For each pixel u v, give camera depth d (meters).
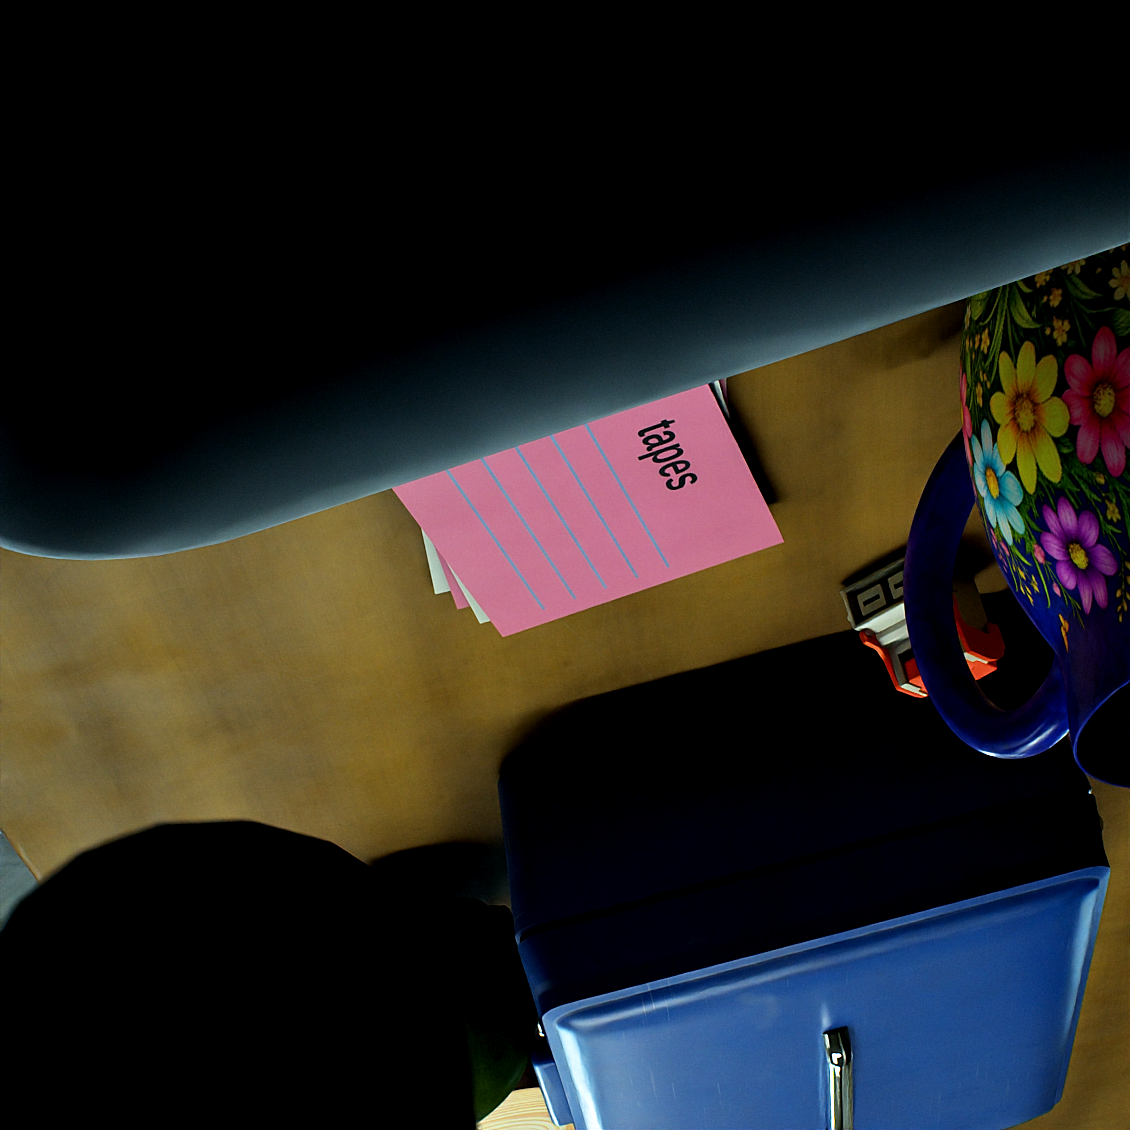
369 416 0.416
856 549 0.804
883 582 0.819
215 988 0.084
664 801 0.859
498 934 0.925
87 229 0.425
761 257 0.408
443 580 0.758
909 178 0.405
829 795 0.854
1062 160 0.403
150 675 0.771
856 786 0.854
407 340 0.414
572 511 0.726
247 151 0.425
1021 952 0.872
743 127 0.410
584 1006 0.837
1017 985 0.900
